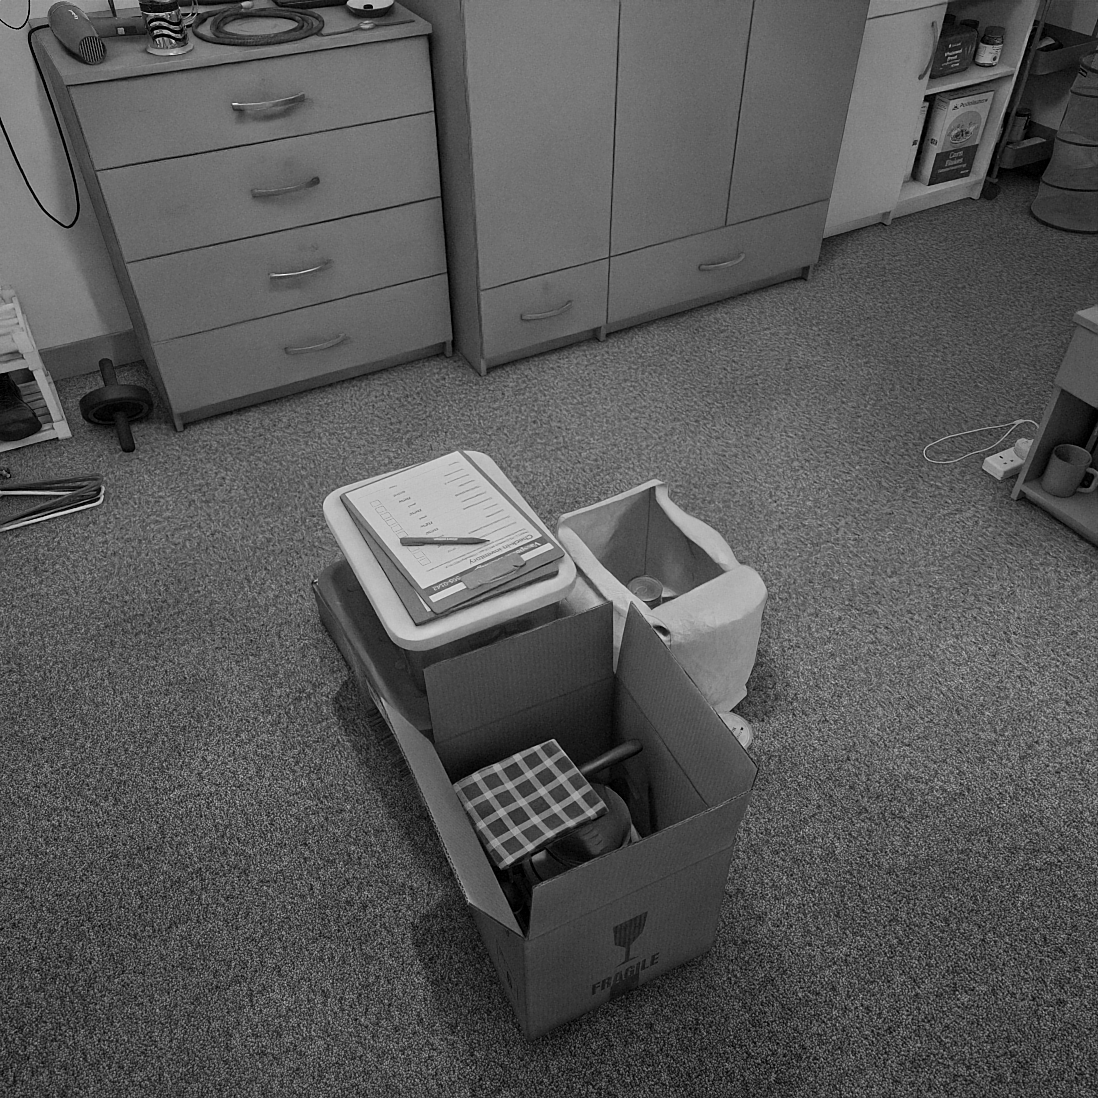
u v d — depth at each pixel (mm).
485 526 1544
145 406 2560
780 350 2893
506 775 1483
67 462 2501
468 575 1456
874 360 2849
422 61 2313
